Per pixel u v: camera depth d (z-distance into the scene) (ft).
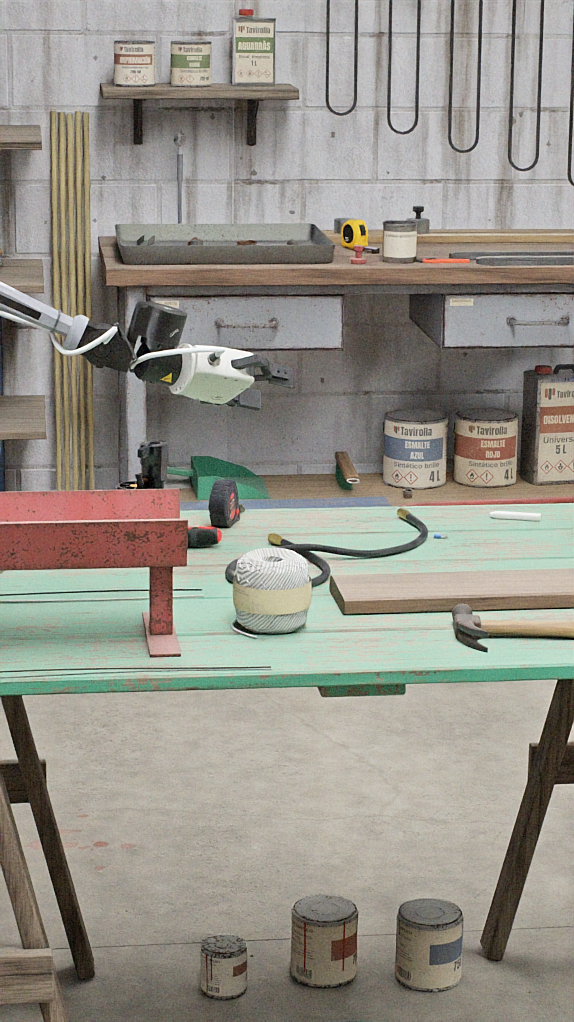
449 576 9.962
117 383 19.824
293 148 19.469
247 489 19.006
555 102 19.647
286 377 10.400
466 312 18.022
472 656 9.100
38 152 19.202
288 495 19.181
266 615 9.279
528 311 18.085
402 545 10.603
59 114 19.088
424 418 19.438
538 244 19.156
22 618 9.525
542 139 19.722
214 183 19.471
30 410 18.942
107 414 19.886
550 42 19.504
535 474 19.632
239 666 8.937
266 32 18.743
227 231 18.988
